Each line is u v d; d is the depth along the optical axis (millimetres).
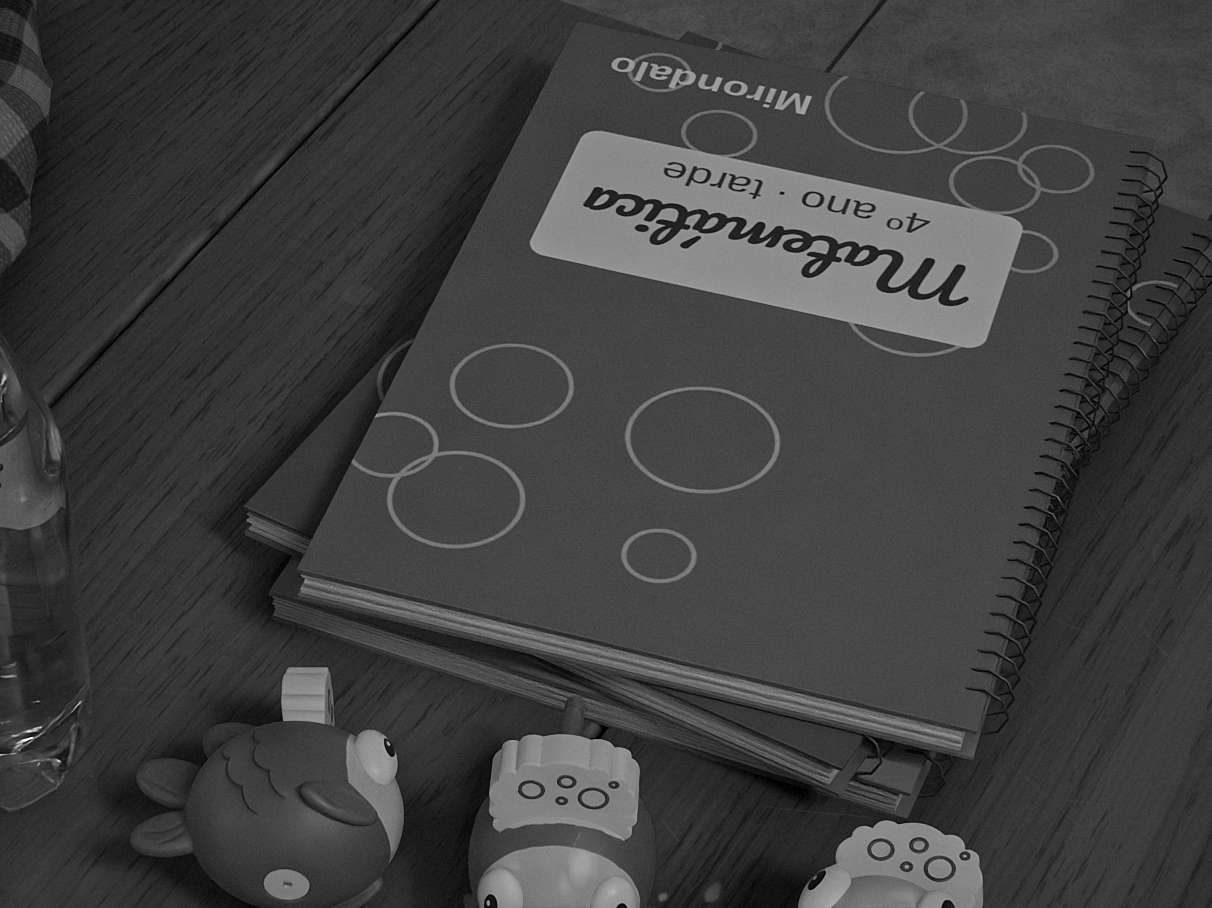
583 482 1046
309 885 951
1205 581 1081
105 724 1025
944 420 1070
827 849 1000
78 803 1003
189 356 1140
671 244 1126
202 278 1168
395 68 1253
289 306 1159
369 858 954
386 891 984
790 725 998
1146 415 1134
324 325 1153
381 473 1046
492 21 1274
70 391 1127
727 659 996
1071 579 1080
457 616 1013
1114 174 1158
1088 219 1141
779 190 1147
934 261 1124
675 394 1075
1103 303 1112
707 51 1199
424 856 994
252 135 1223
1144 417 1134
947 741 989
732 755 1020
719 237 1129
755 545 1029
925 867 923
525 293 1106
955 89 2510
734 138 1165
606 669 1008
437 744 1024
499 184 1144
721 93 1182
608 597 1012
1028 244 1131
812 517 1038
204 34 1263
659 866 994
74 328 1148
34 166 1176
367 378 1096
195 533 1083
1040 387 1082
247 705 1032
